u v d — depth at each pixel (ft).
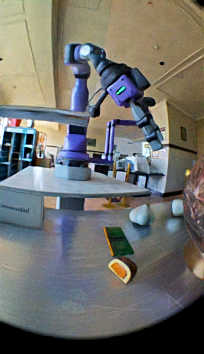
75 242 0.391
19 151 9.809
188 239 0.263
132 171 9.664
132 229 0.498
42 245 0.336
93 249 0.351
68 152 1.355
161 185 9.806
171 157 9.585
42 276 0.184
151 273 0.179
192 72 4.543
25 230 0.406
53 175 1.442
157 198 9.017
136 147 33.708
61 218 0.592
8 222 0.413
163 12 1.420
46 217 0.573
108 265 0.253
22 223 0.431
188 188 0.265
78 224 0.548
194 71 4.323
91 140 31.257
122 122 1.754
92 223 0.571
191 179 0.266
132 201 8.478
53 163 29.358
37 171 1.562
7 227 0.382
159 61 5.248
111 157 1.689
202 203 0.164
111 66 0.513
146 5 1.468
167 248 0.284
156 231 0.442
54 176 1.382
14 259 0.218
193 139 10.678
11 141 9.695
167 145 9.647
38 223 0.451
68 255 0.305
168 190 9.418
